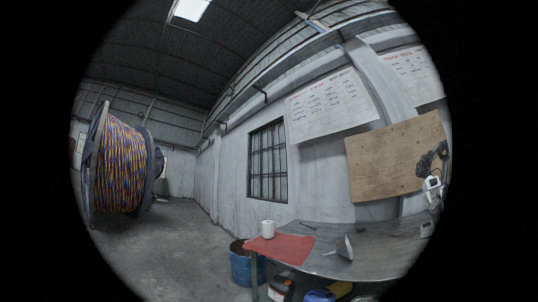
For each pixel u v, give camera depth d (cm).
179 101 558.2
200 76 439.6
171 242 104.7
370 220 48.9
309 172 105.3
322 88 95.5
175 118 536.5
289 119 122.7
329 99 88.8
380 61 43.8
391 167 40.7
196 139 613.6
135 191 105.3
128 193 88.9
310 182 101.9
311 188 99.5
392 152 41.5
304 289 37.1
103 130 48.7
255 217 146.7
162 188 399.7
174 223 178.3
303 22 180.3
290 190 116.9
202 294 32.6
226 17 205.1
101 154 43.1
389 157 43.1
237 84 394.2
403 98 33.1
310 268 24.2
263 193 157.6
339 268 18.6
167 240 105.0
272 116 164.1
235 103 215.0
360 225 44.9
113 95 218.2
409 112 30.0
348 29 54.6
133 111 341.8
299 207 103.4
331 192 83.6
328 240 42.2
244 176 186.6
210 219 264.6
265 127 178.8
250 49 349.3
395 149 39.8
